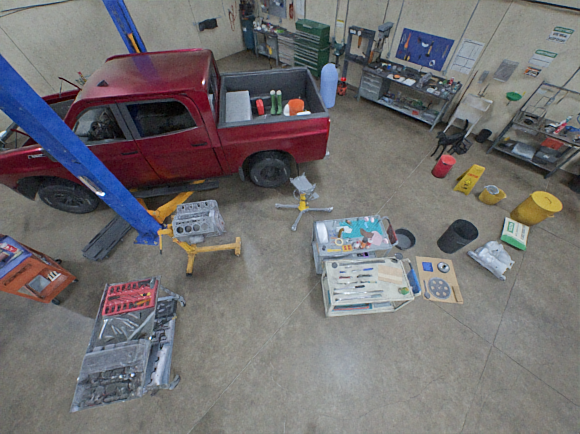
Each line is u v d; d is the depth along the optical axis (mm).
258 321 3326
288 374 2957
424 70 5800
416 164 5244
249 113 4130
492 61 4851
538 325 3280
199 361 3039
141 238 4109
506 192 4753
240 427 2658
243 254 3944
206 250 3830
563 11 3858
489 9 4421
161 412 2734
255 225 4287
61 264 3835
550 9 3937
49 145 2485
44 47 5343
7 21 4768
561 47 4112
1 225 4291
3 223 4317
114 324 2480
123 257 3911
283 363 3027
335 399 2808
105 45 6109
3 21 4731
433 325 3290
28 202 4615
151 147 3544
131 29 4354
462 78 5379
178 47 7407
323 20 6726
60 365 3004
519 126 4738
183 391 2853
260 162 4176
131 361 2170
